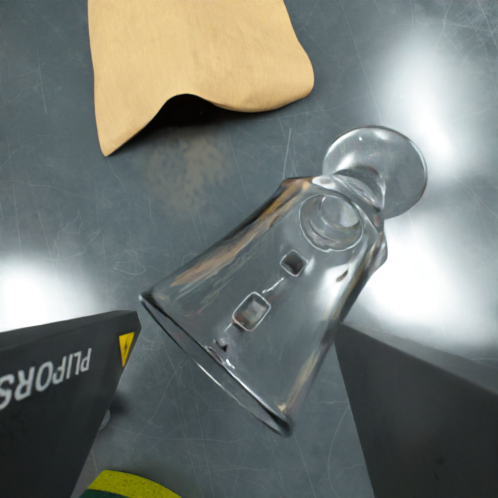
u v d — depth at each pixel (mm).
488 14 199
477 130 189
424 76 197
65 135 218
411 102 196
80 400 63
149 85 158
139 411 187
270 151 201
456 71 196
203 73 155
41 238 209
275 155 200
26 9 236
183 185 204
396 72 200
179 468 181
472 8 200
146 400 188
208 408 183
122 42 161
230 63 165
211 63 158
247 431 179
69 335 58
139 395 189
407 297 180
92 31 178
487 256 179
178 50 152
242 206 198
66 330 58
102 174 211
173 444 183
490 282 177
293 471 174
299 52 194
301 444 176
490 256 179
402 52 201
